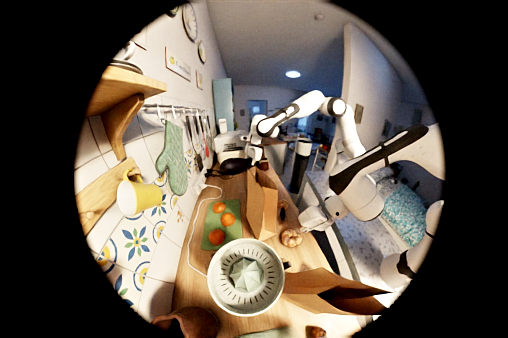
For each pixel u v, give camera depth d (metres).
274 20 0.555
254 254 0.219
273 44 1.088
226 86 1.030
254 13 0.448
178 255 0.279
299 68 1.922
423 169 1.017
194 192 0.559
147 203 0.149
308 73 2.121
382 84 0.728
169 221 0.295
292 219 0.475
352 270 0.249
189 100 0.510
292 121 4.887
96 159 0.067
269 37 0.908
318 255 0.309
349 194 0.189
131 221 0.140
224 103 1.144
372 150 0.146
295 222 0.459
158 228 0.229
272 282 0.159
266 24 0.634
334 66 1.407
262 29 0.733
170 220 0.302
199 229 0.413
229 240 0.376
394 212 0.662
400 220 0.563
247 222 0.466
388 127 1.222
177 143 0.325
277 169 2.306
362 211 0.172
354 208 0.189
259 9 0.389
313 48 1.023
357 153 0.455
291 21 0.539
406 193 0.837
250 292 0.141
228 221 0.433
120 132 0.101
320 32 0.615
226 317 0.139
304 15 0.404
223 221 0.432
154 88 0.098
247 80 3.062
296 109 0.424
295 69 2.016
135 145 0.176
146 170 0.221
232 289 0.144
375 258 0.233
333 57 1.106
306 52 1.191
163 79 0.242
